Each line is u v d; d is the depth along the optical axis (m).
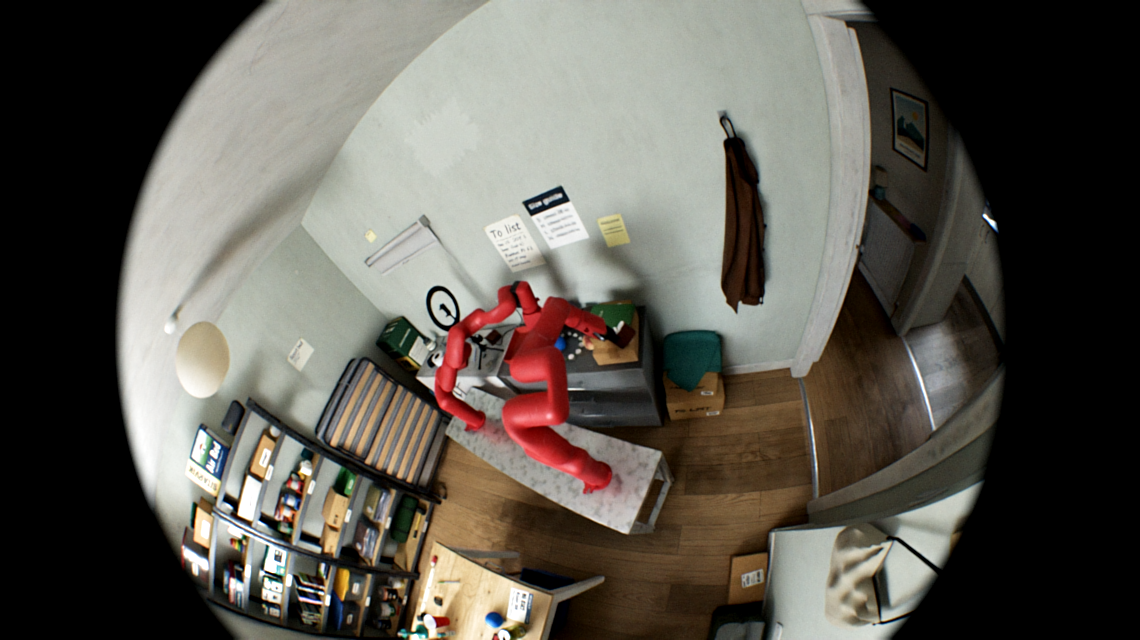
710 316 1.358
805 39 0.233
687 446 1.551
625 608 1.017
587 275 1.348
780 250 0.929
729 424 1.499
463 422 1.551
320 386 1.515
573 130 0.804
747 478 1.231
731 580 0.823
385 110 0.756
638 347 1.244
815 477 0.982
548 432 0.699
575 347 1.419
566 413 0.647
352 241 1.454
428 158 0.960
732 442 1.418
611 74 0.608
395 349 1.971
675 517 1.296
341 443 1.365
